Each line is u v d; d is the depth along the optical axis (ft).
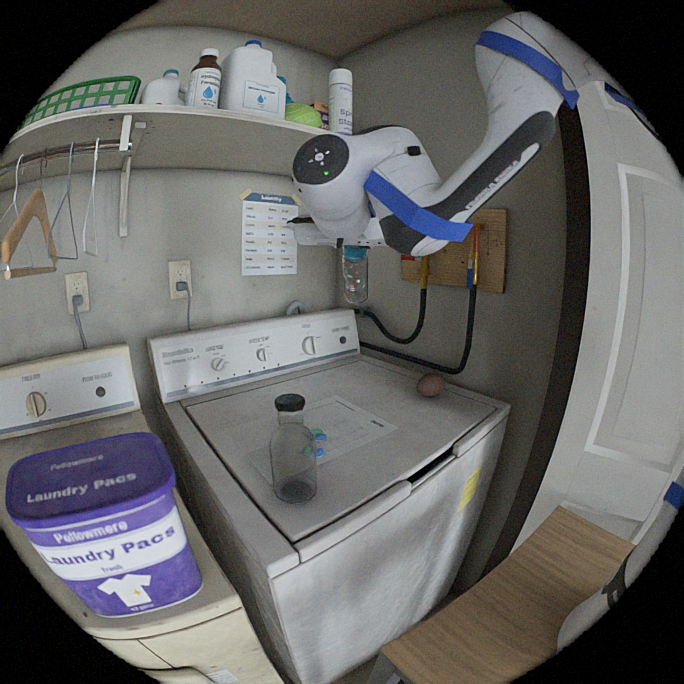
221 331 2.785
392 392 2.742
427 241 1.177
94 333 2.517
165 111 1.423
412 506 1.684
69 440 1.724
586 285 1.840
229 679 0.973
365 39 2.828
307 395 2.683
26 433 1.644
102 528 0.632
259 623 1.755
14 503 0.492
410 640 0.881
